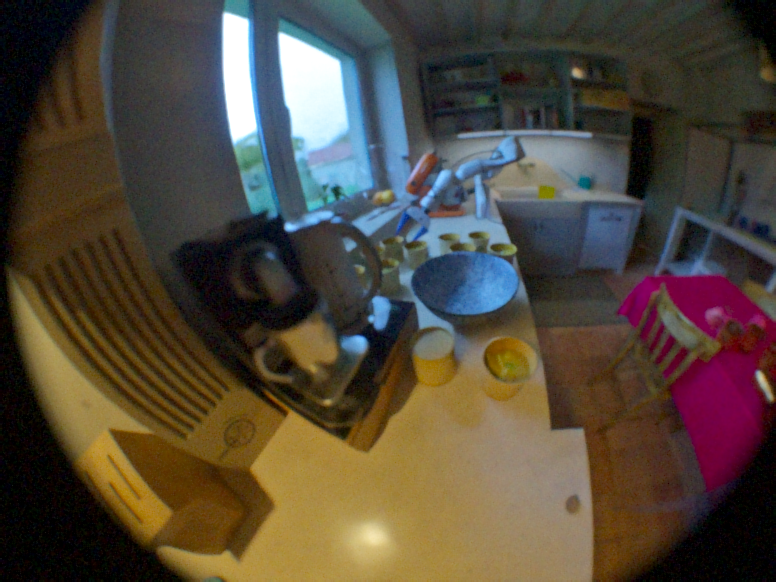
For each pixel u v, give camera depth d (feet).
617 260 4.923
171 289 0.649
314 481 0.509
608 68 3.447
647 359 1.426
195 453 0.279
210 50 0.572
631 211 4.124
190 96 0.594
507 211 5.690
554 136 5.669
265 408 0.730
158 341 0.336
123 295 0.239
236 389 0.611
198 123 0.711
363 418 0.654
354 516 0.367
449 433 0.761
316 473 0.552
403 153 4.641
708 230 2.817
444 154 7.449
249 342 0.499
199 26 0.402
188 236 0.772
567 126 4.807
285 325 0.617
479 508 0.372
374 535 0.288
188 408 0.357
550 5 2.274
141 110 0.338
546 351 3.576
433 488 0.498
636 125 6.645
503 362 0.926
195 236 0.818
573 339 3.593
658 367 1.113
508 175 6.901
